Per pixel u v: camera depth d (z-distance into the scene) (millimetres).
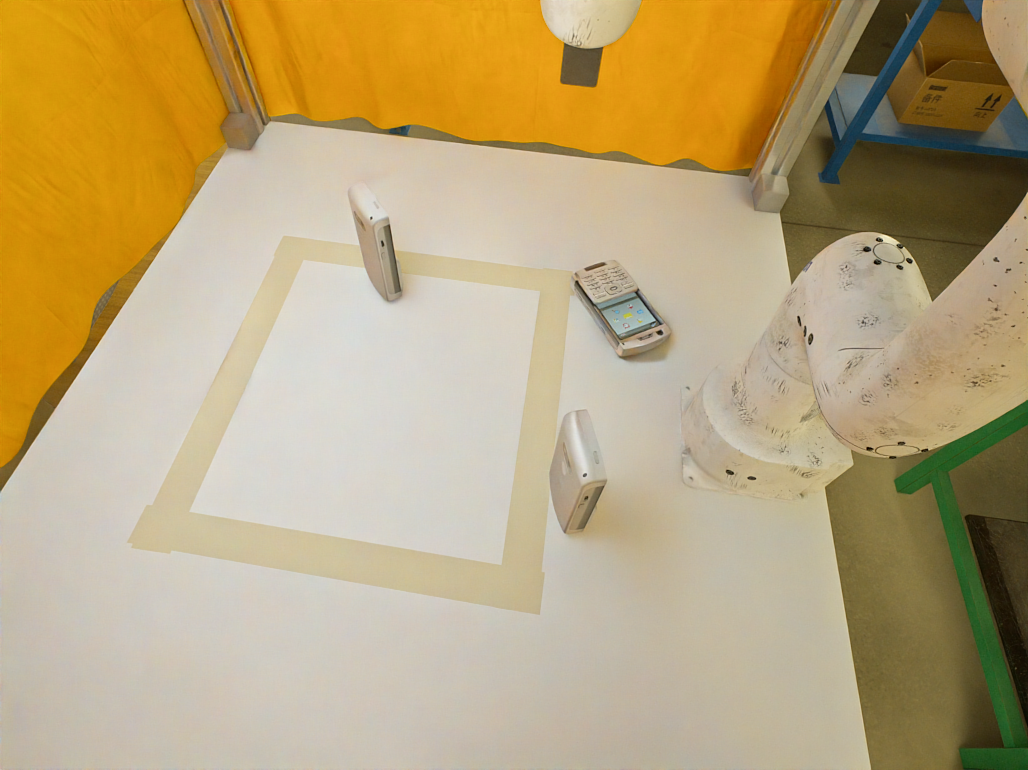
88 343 822
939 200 2280
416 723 480
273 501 579
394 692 491
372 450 613
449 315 715
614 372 676
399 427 629
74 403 633
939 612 1430
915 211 2240
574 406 650
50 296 622
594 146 889
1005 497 1602
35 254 607
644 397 659
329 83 875
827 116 2353
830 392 367
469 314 717
